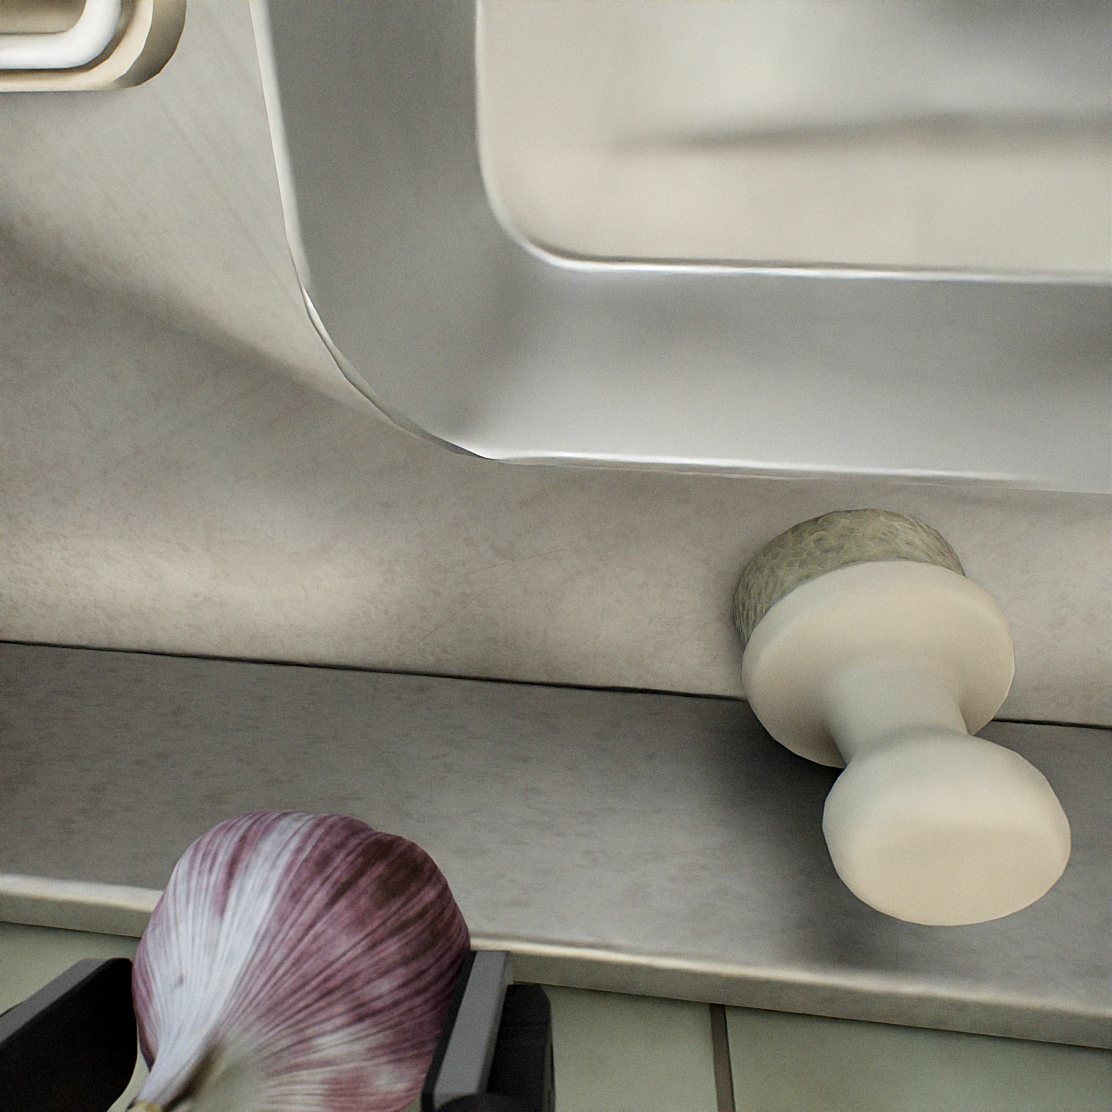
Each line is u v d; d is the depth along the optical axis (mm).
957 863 131
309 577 218
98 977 118
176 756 203
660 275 324
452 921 123
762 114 293
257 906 112
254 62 148
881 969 155
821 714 172
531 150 309
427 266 242
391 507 201
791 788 195
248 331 179
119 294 177
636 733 211
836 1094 153
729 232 317
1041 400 216
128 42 133
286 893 113
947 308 286
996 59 275
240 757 203
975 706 170
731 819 187
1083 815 188
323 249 178
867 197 305
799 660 169
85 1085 114
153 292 176
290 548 213
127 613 234
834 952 158
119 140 158
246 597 225
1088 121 283
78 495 211
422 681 229
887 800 130
